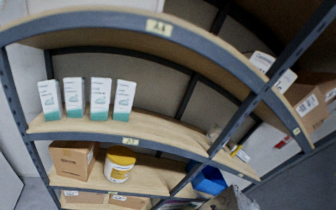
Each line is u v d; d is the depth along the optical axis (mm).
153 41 146
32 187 1283
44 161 1130
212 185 574
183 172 786
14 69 371
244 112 124
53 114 389
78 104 367
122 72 408
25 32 90
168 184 708
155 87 438
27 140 407
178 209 1003
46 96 320
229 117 366
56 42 216
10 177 983
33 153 470
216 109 379
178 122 514
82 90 327
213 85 263
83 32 153
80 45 276
